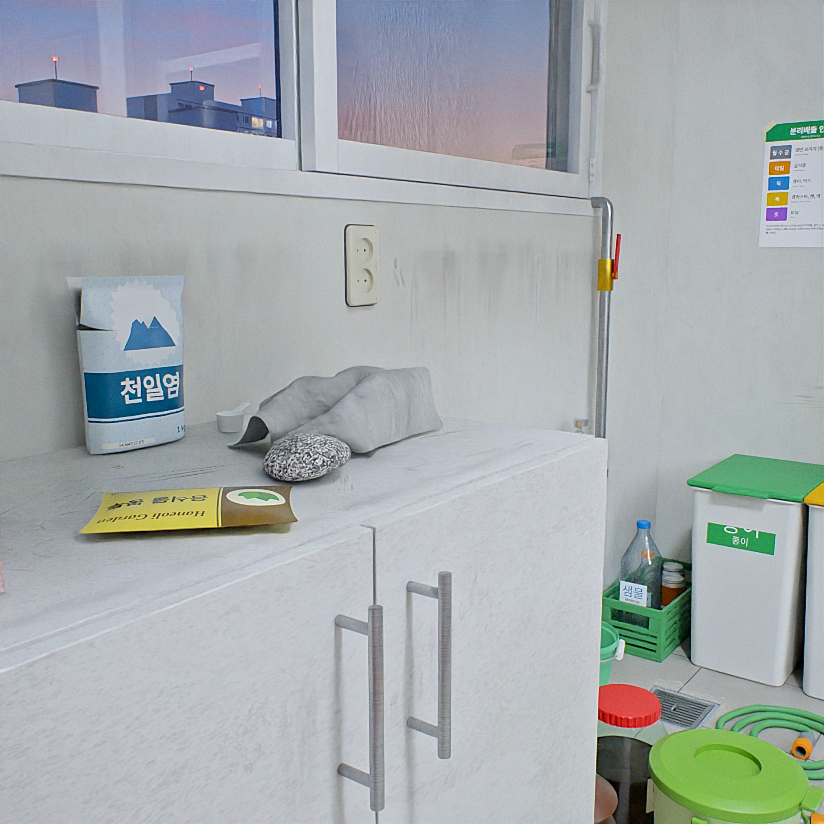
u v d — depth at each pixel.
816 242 2.199
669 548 2.541
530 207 1.812
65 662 0.521
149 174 1.086
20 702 0.501
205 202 1.163
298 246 1.306
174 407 1.047
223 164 1.175
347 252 1.385
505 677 0.947
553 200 1.884
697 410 2.437
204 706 0.611
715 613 2.100
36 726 0.510
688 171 2.362
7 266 0.961
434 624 0.828
